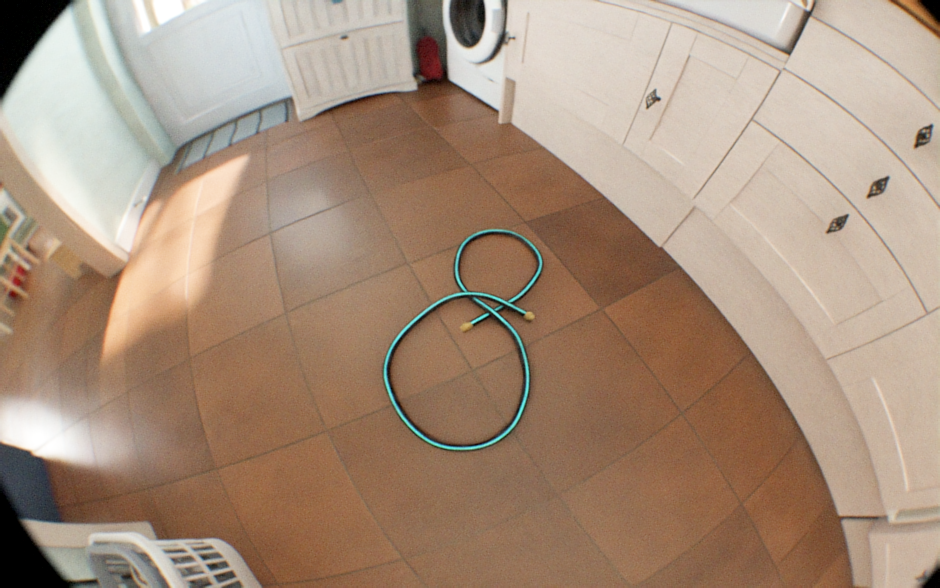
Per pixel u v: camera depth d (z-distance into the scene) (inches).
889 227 9.05
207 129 45.98
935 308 6.74
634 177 30.16
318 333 25.23
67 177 13.35
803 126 11.58
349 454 20.31
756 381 24.52
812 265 16.00
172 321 24.23
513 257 30.34
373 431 21.45
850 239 12.19
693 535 17.09
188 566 7.44
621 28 17.83
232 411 20.69
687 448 21.42
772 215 17.59
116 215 26.09
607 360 25.42
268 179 35.95
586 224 33.23
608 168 32.79
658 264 31.04
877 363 11.81
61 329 19.97
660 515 18.41
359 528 17.19
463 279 28.78
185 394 20.59
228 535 14.36
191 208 33.21
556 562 16.55
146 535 10.03
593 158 33.95
